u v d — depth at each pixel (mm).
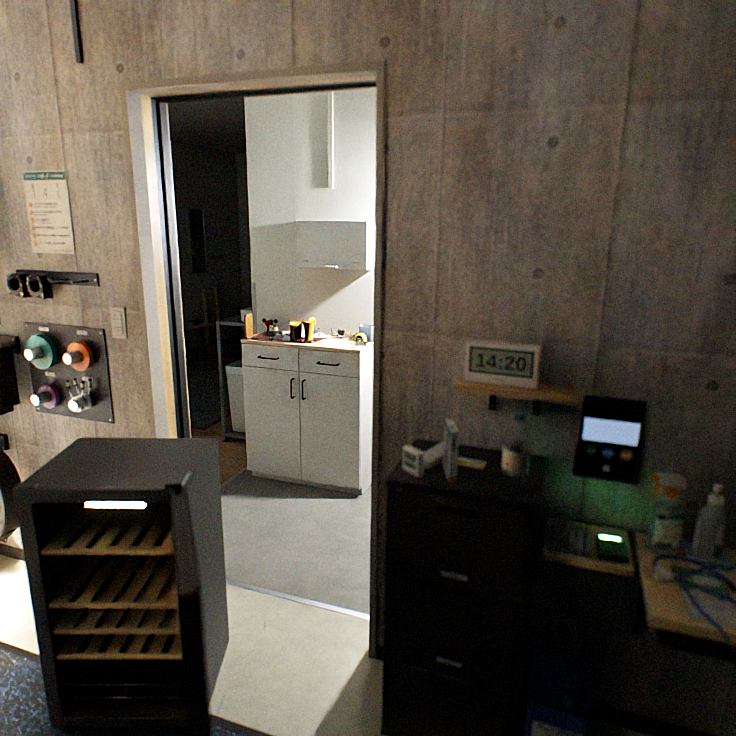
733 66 1363
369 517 3148
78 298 2232
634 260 1532
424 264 1731
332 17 1655
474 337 1730
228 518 3124
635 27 1412
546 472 1751
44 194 2165
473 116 1587
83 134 2046
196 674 1215
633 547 1713
